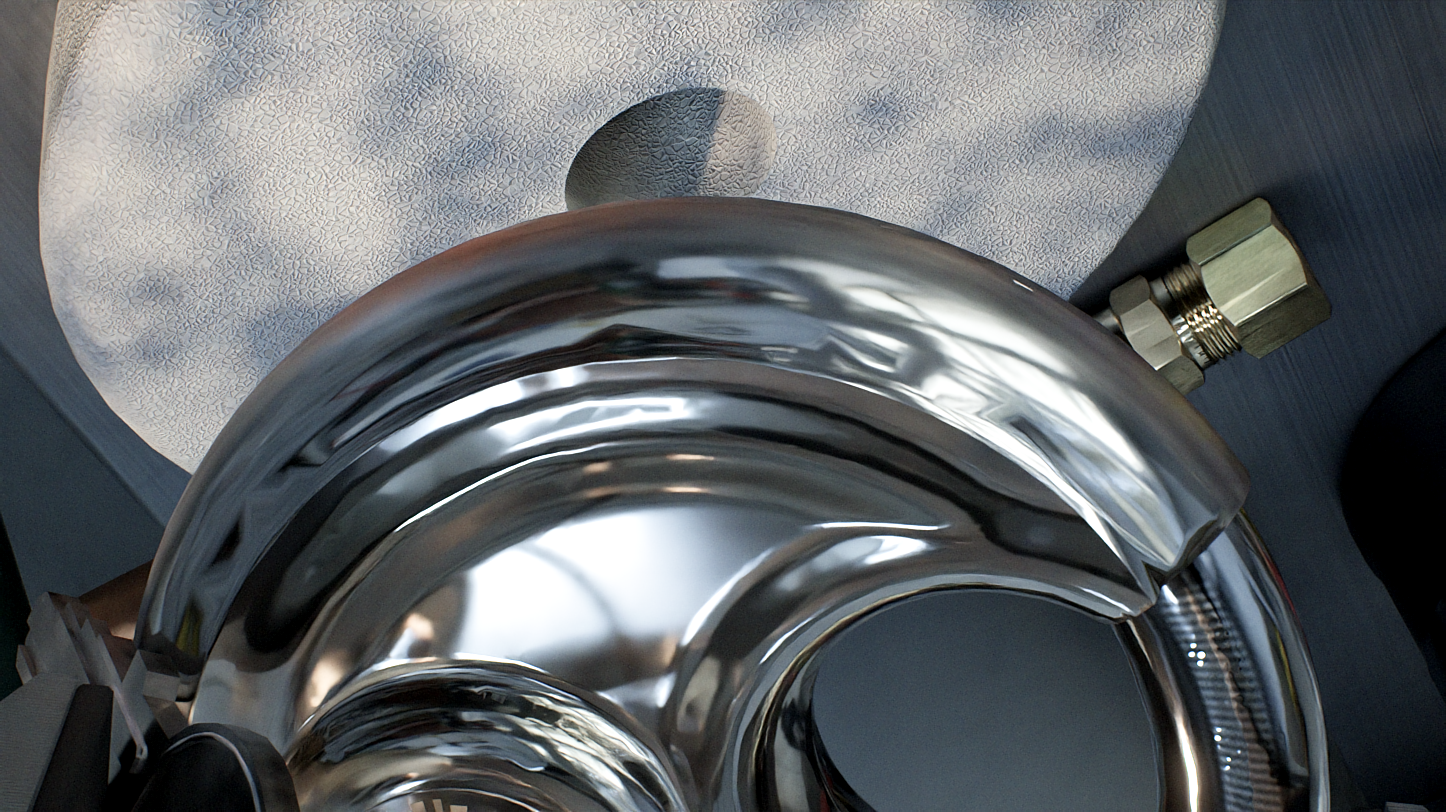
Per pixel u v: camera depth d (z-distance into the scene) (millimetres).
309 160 439
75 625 244
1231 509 228
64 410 498
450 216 452
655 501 227
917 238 228
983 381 224
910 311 224
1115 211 489
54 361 490
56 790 218
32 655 248
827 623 227
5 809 214
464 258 231
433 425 227
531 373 225
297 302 455
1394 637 633
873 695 538
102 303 445
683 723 231
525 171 451
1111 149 480
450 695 231
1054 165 479
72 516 815
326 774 232
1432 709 653
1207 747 232
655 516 227
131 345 451
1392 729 654
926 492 223
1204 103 523
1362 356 575
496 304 227
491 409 226
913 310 224
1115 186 486
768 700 230
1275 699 231
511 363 226
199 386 460
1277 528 601
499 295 227
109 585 753
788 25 447
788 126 459
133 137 428
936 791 528
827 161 466
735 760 231
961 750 530
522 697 231
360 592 231
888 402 223
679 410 224
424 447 227
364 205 447
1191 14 467
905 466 223
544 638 231
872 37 453
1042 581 224
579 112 447
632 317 225
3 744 222
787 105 457
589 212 230
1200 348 537
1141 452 225
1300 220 548
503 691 231
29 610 641
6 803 215
